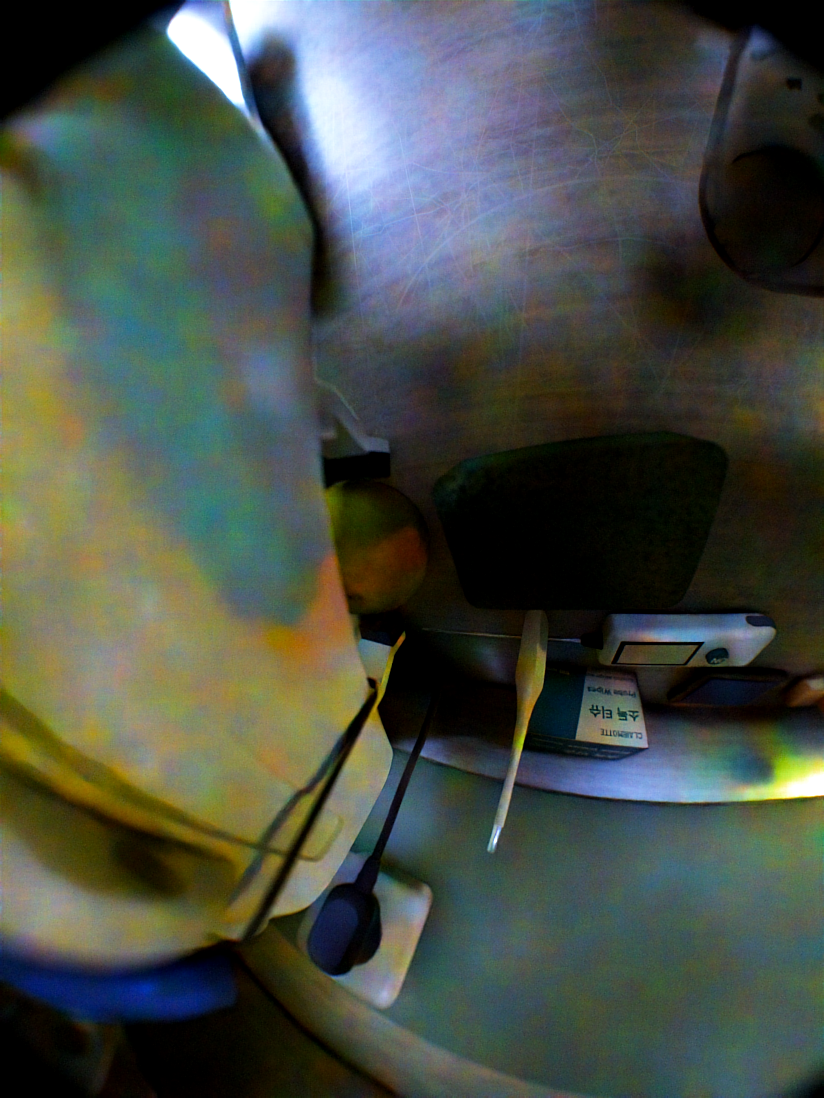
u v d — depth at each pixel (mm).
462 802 160
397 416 90
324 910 66
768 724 103
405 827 148
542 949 61
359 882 84
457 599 156
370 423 95
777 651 85
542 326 53
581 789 132
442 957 66
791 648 78
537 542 76
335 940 53
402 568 87
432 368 73
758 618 75
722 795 87
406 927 71
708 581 85
